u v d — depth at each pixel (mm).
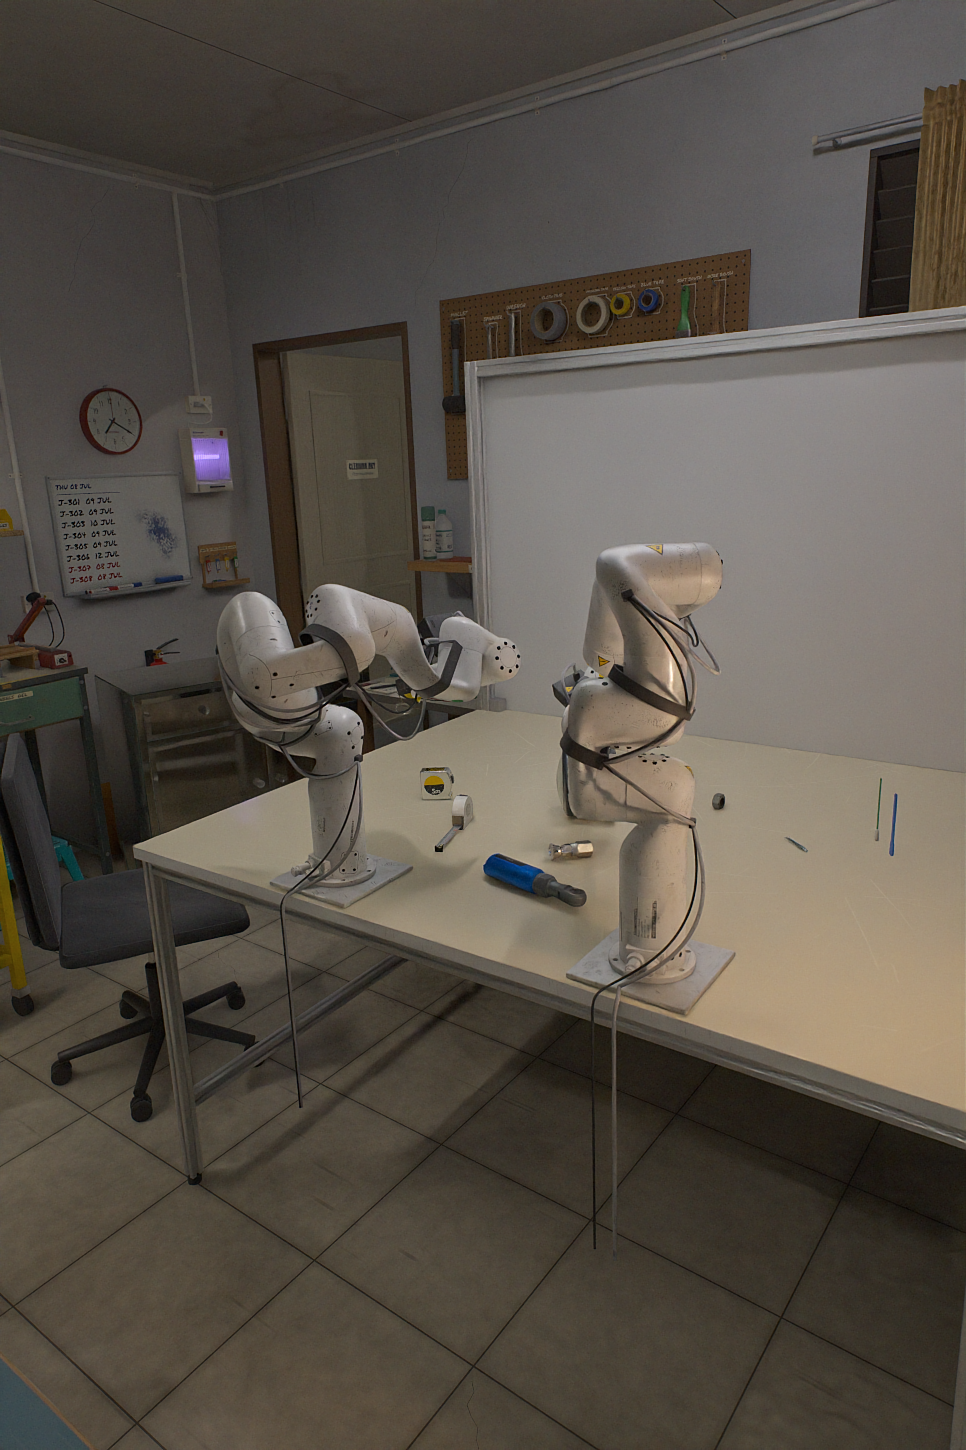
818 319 2831
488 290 3470
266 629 1388
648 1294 1825
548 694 2778
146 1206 2090
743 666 2421
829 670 2300
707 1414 1600
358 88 3159
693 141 2928
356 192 3720
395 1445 1569
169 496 4165
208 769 3457
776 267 2868
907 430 2085
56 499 3767
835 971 1383
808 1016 1277
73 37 2732
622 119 3041
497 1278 1872
